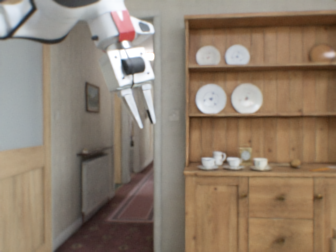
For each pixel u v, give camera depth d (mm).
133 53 583
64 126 2859
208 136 2168
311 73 2101
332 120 2092
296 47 2108
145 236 2931
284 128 2121
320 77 2096
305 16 1925
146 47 4599
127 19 563
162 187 2238
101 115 4016
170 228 2236
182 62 2215
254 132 2139
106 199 4185
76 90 3156
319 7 2126
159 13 2212
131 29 564
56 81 2694
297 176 1708
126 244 2738
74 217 3094
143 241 2807
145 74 591
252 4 2166
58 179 2728
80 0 500
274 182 1729
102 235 2961
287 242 1726
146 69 596
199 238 1774
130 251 2588
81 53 3301
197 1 2200
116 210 3794
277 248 1731
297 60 2108
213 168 1798
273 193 1730
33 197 2071
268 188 1732
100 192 3712
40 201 2166
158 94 2219
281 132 2123
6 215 1771
